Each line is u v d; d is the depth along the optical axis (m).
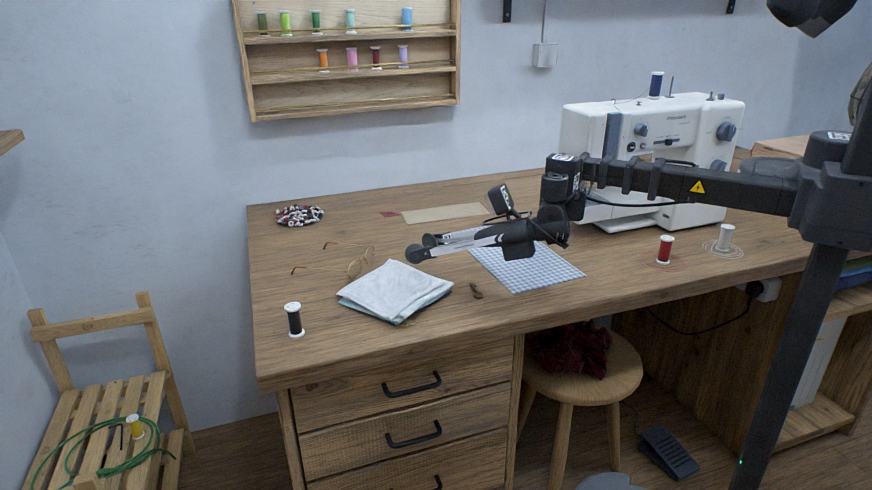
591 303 0.956
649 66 1.660
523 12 1.453
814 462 1.524
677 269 1.059
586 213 1.153
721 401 1.579
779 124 1.951
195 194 1.369
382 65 1.332
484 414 1.024
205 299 1.499
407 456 1.004
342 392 0.885
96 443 1.207
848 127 2.081
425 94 1.449
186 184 1.351
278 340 0.864
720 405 1.585
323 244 1.191
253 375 1.657
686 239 1.184
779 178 0.781
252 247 1.183
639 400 1.764
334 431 0.916
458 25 1.349
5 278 1.242
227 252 1.462
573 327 1.295
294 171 1.429
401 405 0.942
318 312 0.938
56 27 1.129
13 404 1.188
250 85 1.248
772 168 0.836
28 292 1.335
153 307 1.459
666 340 1.768
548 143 1.656
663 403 1.750
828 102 1.986
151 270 1.414
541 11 1.468
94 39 1.160
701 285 1.032
